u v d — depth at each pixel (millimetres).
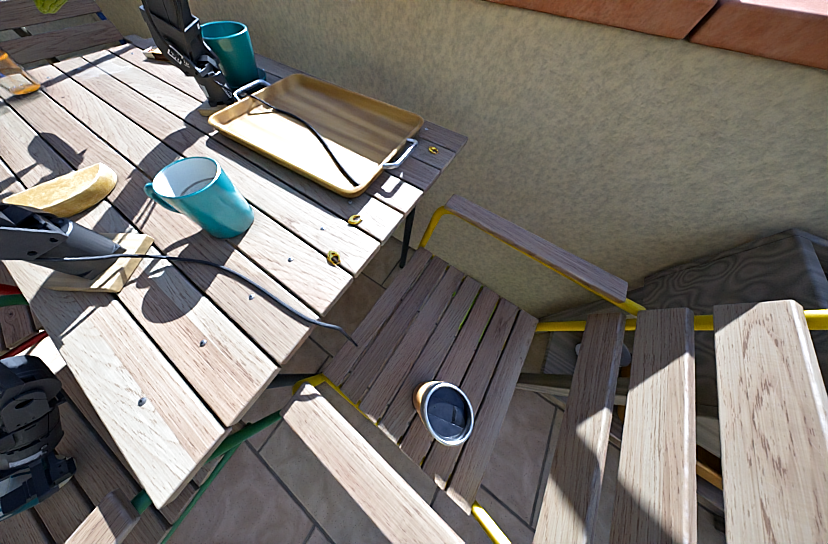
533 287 850
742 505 195
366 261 329
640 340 343
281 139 463
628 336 747
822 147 301
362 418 807
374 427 795
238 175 411
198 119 502
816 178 321
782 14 252
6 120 480
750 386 233
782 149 320
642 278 576
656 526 223
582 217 554
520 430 801
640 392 302
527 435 794
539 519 301
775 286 337
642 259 542
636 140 401
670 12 290
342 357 517
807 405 201
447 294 604
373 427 795
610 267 607
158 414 227
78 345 258
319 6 561
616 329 384
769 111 305
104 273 288
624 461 271
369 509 240
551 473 324
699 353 374
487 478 734
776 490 187
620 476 266
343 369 505
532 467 751
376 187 405
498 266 883
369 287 1069
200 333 268
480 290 634
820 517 168
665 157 395
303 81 575
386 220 366
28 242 219
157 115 506
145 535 371
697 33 290
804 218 353
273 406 818
